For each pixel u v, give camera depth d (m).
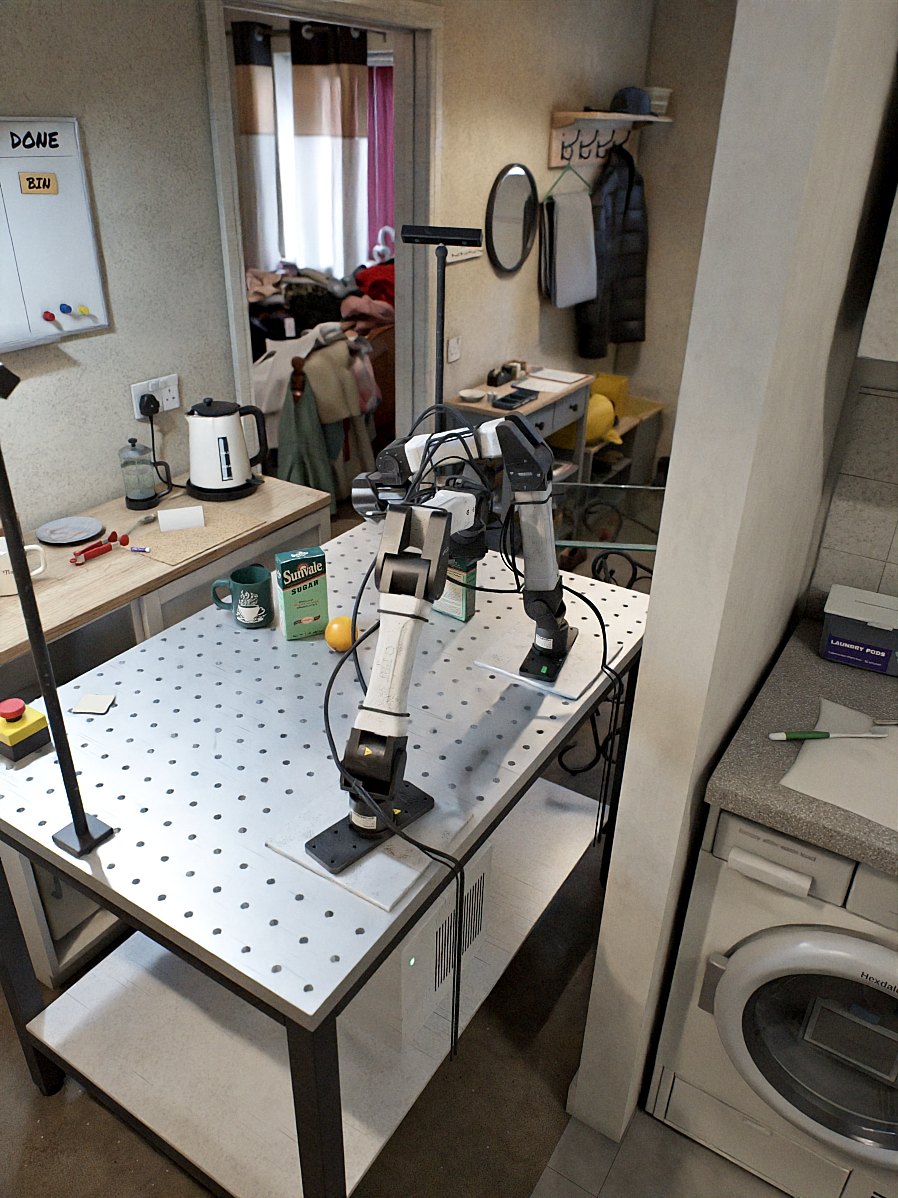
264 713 1.528
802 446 1.326
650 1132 1.742
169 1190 1.630
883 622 1.525
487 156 3.252
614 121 4.055
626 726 2.049
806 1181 1.592
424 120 2.895
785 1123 1.562
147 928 1.190
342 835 1.246
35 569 1.870
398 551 1.240
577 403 3.762
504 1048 1.894
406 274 3.148
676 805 1.319
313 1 2.329
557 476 3.845
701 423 1.069
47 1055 1.661
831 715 1.459
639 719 1.294
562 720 1.527
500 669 1.651
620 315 4.460
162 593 1.880
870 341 1.237
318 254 5.549
